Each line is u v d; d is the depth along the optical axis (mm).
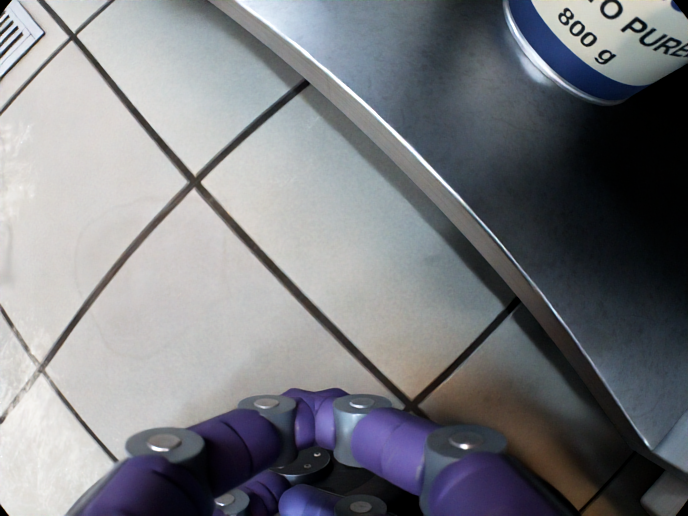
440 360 335
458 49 158
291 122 337
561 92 159
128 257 333
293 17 157
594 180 158
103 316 329
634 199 159
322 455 244
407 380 334
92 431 326
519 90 159
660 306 158
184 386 329
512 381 336
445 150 157
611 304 157
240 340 332
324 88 175
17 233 328
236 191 335
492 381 336
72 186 331
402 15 158
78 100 333
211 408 329
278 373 332
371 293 335
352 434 103
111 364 328
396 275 336
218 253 333
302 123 337
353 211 336
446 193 161
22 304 326
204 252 333
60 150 331
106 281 331
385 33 158
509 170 157
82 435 324
